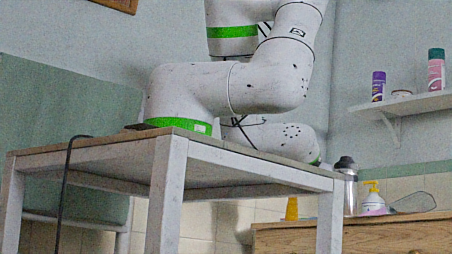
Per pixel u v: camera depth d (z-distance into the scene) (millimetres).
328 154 2628
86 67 1912
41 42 1808
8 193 1223
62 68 1733
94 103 1788
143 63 2071
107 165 1308
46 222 1625
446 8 2485
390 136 2472
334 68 2743
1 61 1578
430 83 2305
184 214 2073
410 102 2289
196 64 1348
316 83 2667
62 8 1876
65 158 1156
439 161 2303
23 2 1778
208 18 1651
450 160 2277
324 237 1336
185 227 2065
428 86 2313
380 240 1841
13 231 1214
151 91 1334
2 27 1718
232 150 1135
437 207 2254
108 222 1734
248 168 1162
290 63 1346
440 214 1738
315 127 2615
